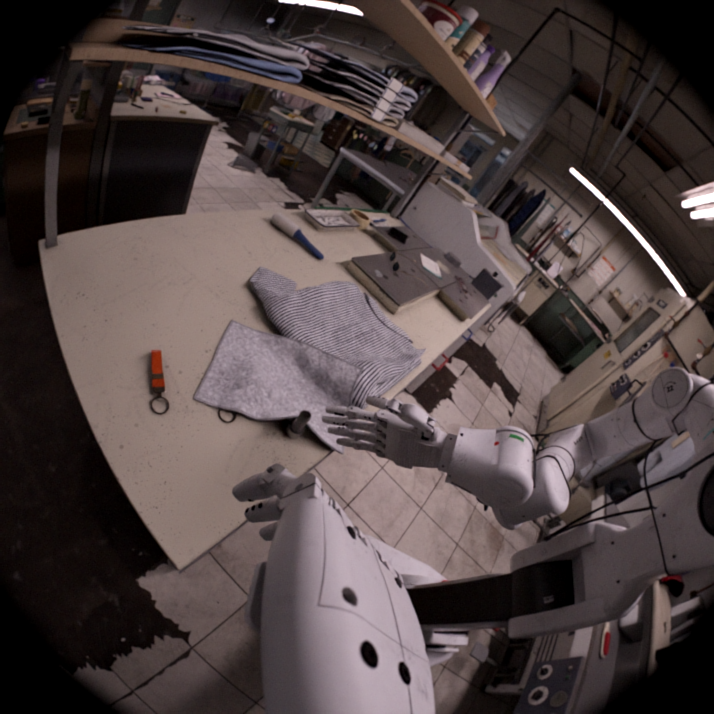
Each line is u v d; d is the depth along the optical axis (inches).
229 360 22.61
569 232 160.01
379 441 17.68
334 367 25.00
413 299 40.50
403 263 46.63
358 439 18.78
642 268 141.15
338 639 2.19
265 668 1.99
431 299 48.24
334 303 32.47
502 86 123.56
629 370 81.43
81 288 18.64
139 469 14.59
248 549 43.27
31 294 44.06
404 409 14.81
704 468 10.31
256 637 33.86
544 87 87.06
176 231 28.59
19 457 28.97
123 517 35.64
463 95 37.26
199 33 10.41
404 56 140.01
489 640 48.15
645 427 16.70
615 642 24.40
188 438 17.50
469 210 61.90
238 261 30.64
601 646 22.96
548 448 19.59
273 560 3.23
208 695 23.56
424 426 14.87
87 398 14.91
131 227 25.43
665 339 70.86
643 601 26.56
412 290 41.90
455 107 140.82
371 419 17.23
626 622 25.94
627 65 32.14
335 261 40.55
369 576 3.55
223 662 28.65
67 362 15.17
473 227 62.83
